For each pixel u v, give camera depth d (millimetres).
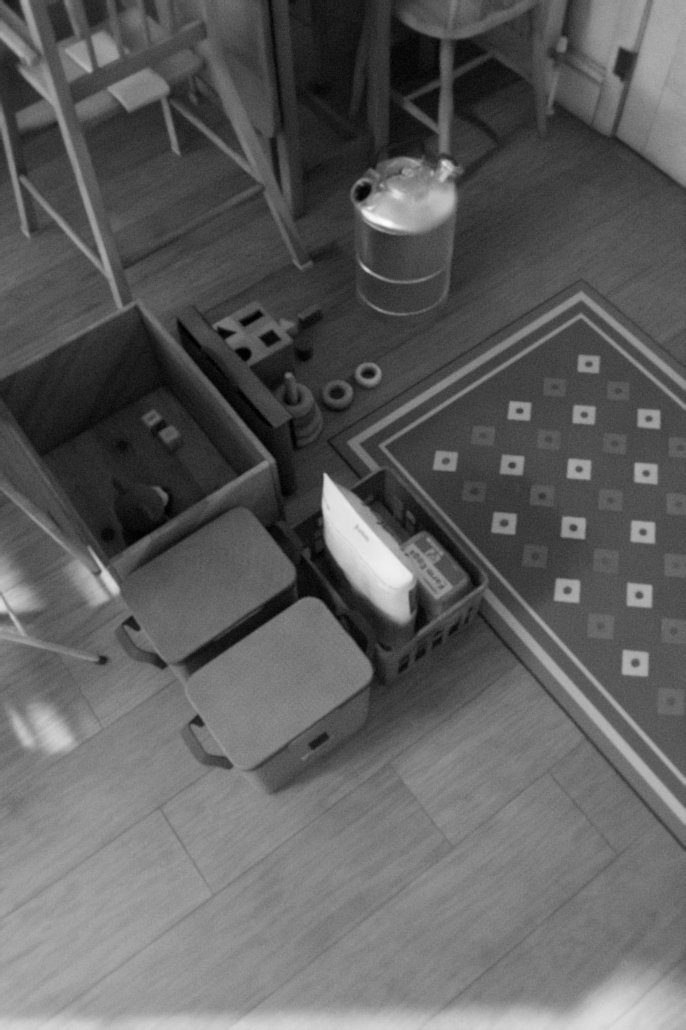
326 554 1656
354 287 2190
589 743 1640
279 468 1796
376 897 1526
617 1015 1424
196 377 1690
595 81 2342
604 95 2338
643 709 1660
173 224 2318
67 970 1485
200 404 1805
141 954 1494
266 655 1429
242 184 2381
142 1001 1459
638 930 1484
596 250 2223
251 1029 1434
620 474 1905
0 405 1664
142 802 1617
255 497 1638
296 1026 1434
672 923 1487
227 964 1483
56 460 1925
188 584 1493
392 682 1700
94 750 1666
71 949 1501
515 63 2315
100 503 1869
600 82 2322
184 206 2348
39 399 1797
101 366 1841
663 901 1504
